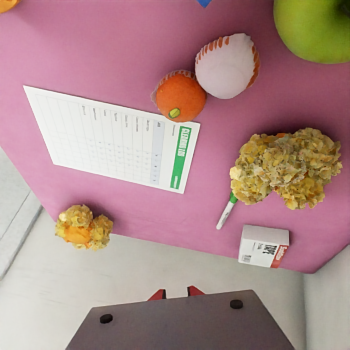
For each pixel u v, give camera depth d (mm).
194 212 475
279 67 246
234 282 622
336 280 475
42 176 492
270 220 442
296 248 495
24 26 269
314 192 305
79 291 618
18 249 678
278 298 600
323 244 464
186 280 627
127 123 340
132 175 425
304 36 161
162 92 256
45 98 337
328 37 161
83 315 589
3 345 560
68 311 595
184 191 432
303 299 598
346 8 155
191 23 233
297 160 266
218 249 570
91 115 342
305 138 269
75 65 292
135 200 487
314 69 240
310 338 535
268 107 280
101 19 247
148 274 637
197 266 645
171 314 133
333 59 169
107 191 484
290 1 155
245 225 466
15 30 274
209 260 653
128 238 690
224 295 146
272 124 296
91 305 601
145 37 251
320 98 260
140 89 298
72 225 497
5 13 262
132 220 552
